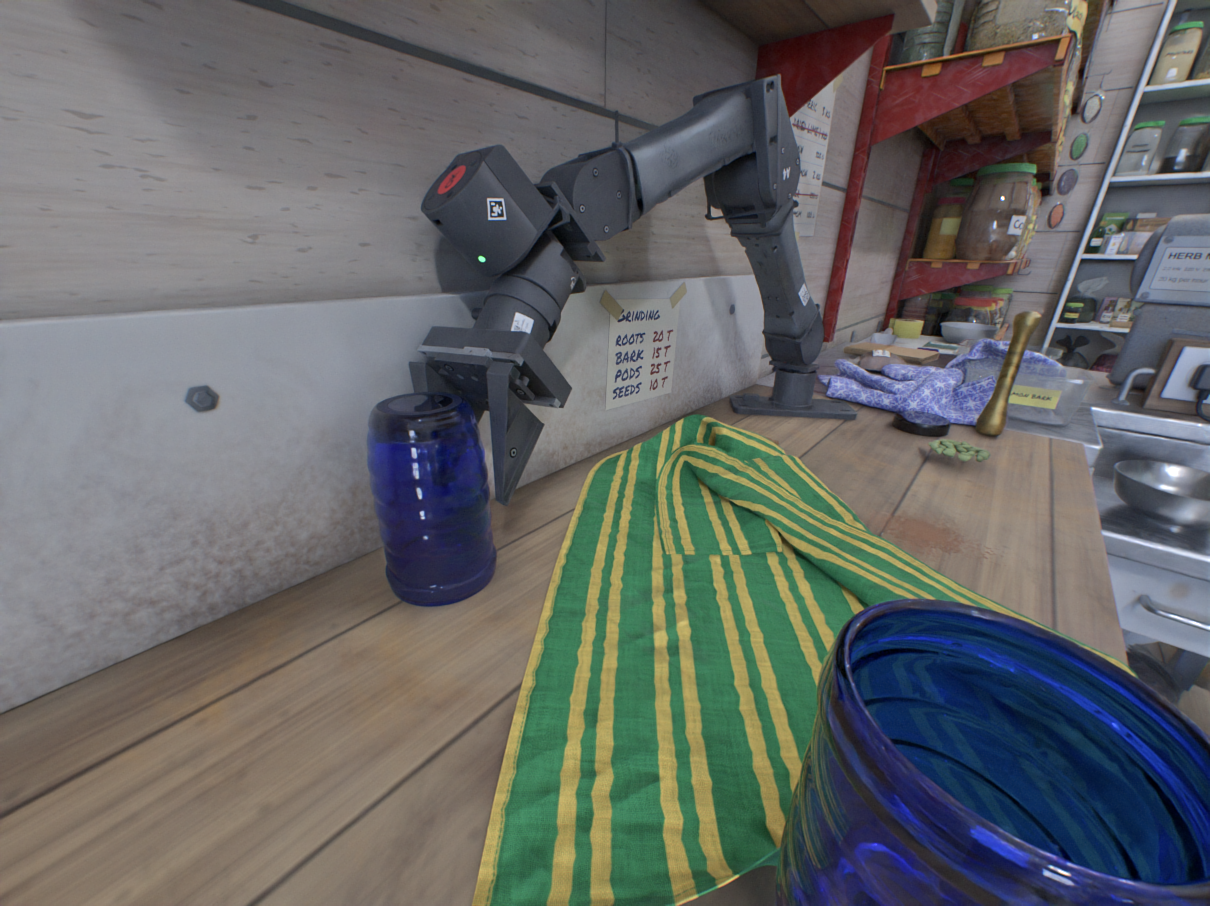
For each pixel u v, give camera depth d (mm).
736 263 805
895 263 1664
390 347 376
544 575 386
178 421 290
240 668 297
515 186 343
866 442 669
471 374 356
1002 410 681
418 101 364
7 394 237
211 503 314
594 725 264
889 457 621
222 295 306
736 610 350
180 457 295
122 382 267
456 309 411
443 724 264
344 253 353
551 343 505
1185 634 695
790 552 419
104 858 205
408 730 261
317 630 327
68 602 274
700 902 194
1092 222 2503
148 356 272
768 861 192
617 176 407
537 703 276
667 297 644
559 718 268
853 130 1046
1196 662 1108
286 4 294
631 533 443
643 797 230
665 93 567
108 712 268
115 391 266
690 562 403
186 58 267
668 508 484
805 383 754
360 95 334
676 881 192
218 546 323
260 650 310
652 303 621
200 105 276
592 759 246
